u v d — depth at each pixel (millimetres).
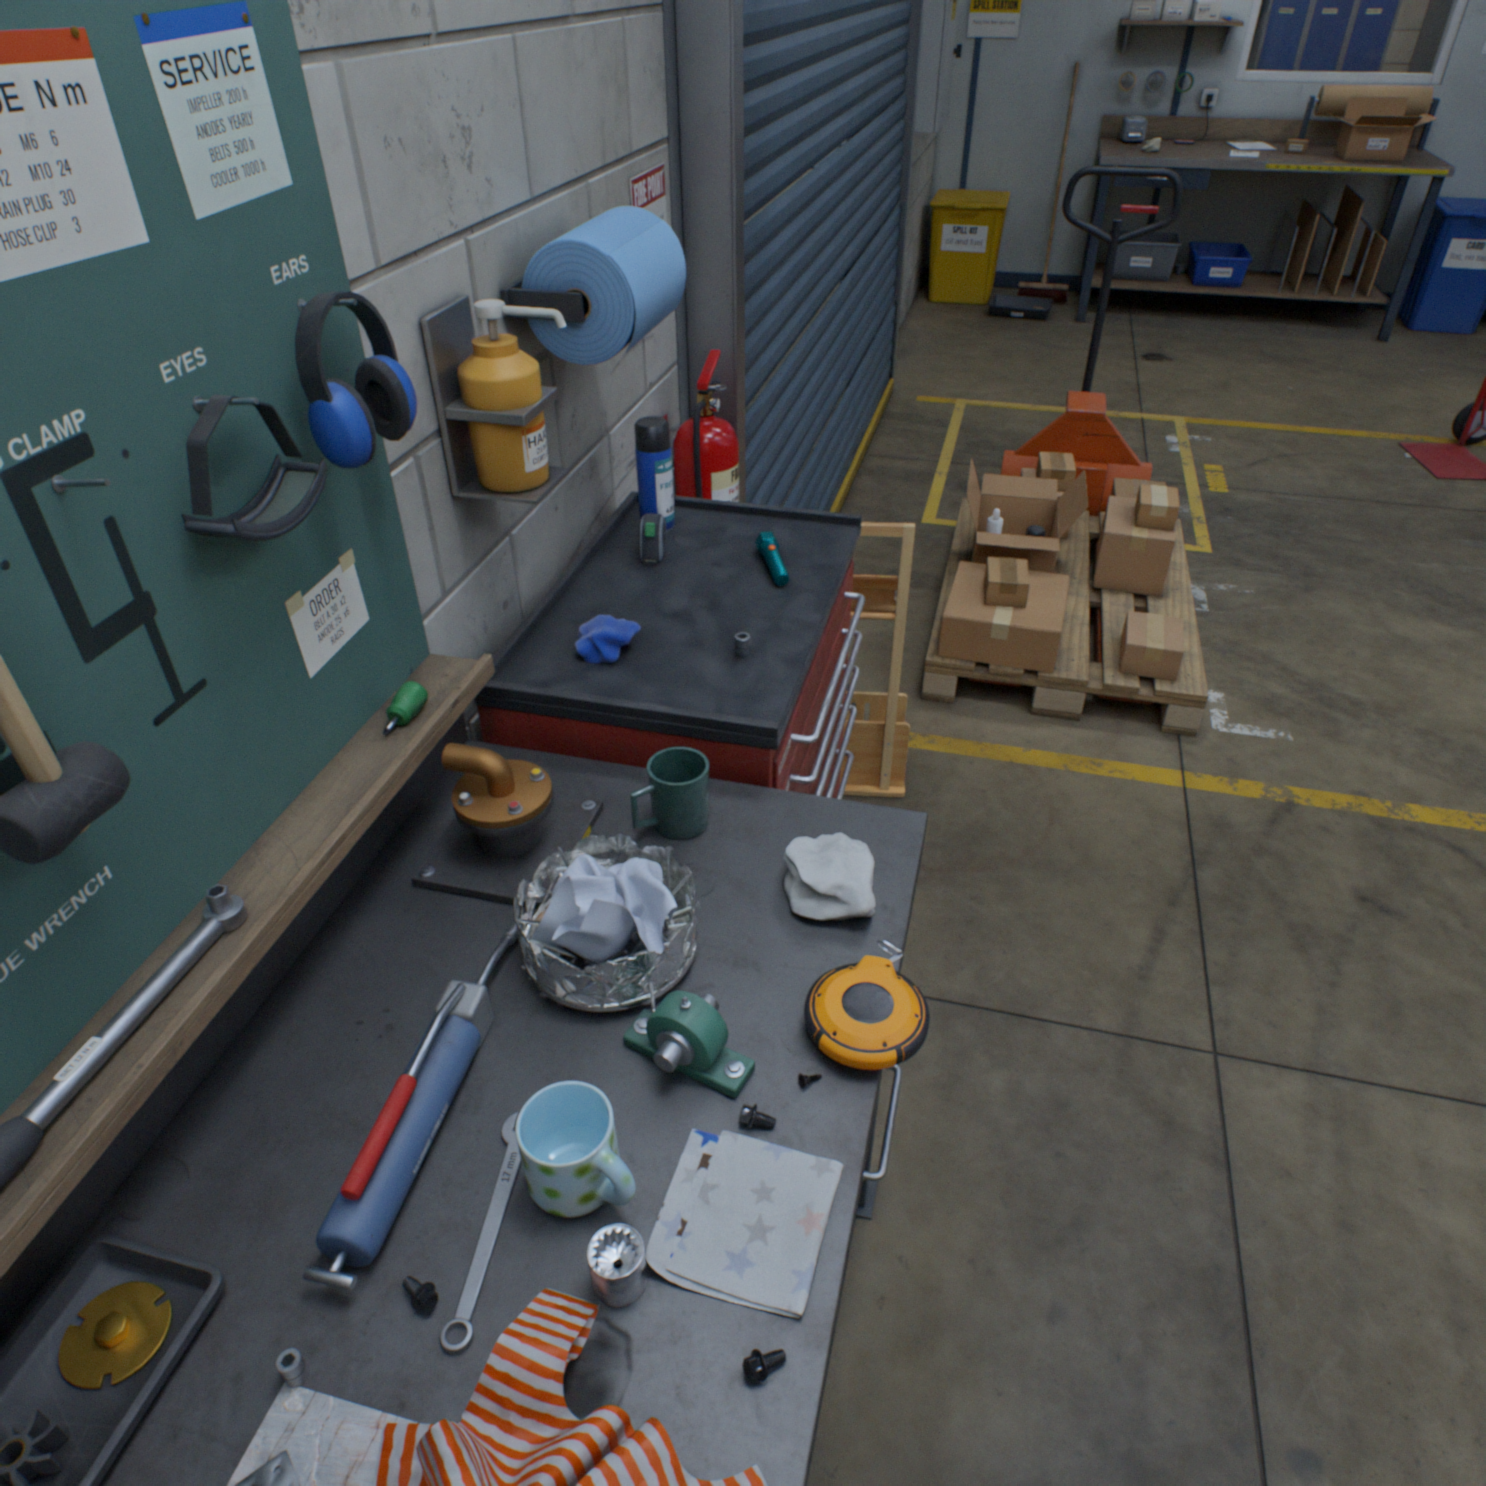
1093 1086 2133
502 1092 1084
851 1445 1624
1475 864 2643
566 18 1626
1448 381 5562
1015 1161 2002
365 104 1182
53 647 865
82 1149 850
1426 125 5938
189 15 903
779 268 2896
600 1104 984
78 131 817
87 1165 858
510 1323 901
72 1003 939
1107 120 6416
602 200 1848
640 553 1867
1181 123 6333
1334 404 5291
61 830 805
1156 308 6707
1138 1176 1977
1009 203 6834
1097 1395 1678
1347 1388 1685
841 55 3318
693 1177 1005
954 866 2645
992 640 3076
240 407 1033
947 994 2322
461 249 1423
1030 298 6677
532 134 1568
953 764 2975
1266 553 3999
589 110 1744
